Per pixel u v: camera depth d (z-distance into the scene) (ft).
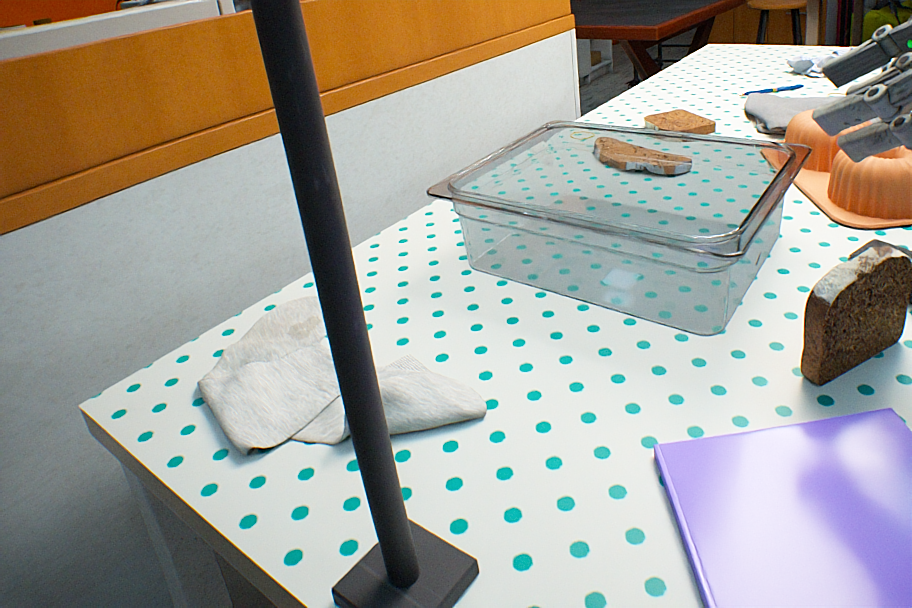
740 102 3.841
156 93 2.006
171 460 1.504
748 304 1.890
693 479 1.283
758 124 3.323
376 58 2.744
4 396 1.729
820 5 6.735
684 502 1.233
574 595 1.106
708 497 1.237
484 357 1.775
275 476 1.437
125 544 2.048
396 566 1.090
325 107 2.525
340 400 1.641
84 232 1.851
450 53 3.120
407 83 2.882
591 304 1.967
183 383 1.790
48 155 1.765
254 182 2.310
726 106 3.792
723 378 1.603
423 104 2.988
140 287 2.010
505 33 3.494
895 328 1.627
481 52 3.301
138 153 1.968
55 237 1.785
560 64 3.978
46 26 1.918
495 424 1.532
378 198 2.820
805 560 1.085
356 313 0.932
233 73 2.216
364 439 0.993
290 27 0.787
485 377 1.696
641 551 1.176
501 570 1.168
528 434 1.492
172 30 2.024
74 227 1.826
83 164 1.847
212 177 2.176
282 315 2.073
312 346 1.879
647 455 1.397
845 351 1.543
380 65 2.767
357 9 2.631
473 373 1.716
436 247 2.429
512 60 3.544
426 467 1.427
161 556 1.894
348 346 0.936
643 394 1.579
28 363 1.761
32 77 1.710
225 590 2.011
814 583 1.046
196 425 1.618
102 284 1.909
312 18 2.457
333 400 1.646
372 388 0.977
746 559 1.100
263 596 2.530
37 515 1.841
